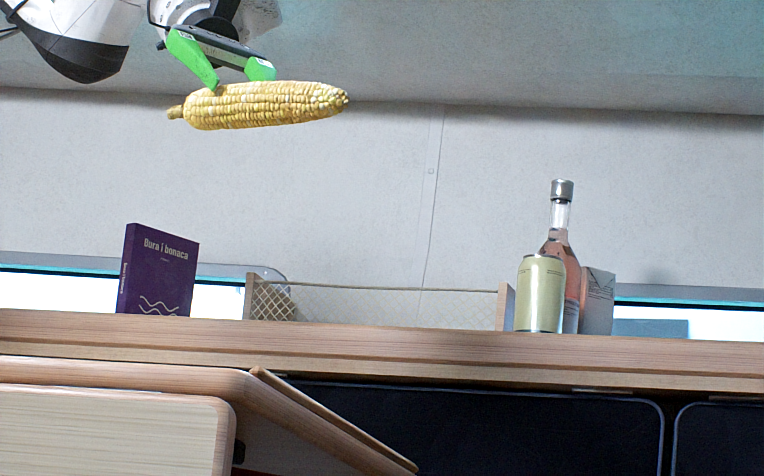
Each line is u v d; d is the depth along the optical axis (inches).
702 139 126.65
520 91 127.04
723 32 116.69
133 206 133.29
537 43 120.69
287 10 122.27
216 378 68.33
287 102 82.53
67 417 68.10
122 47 92.49
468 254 127.49
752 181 125.09
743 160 125.64
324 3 121.06
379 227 129.35
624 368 107.28
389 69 125.66
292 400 73.18
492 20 119.61
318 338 112.06
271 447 78.03
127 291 118.28
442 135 130.44
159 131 134.69
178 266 121.23
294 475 85.54
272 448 78.27
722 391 105.70
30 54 130.86
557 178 127.86
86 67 91.79
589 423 108.03
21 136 136.16
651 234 125.40
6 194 134.99
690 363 106.43
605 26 118.19
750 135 126.06
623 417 107.71
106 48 91.84
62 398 68.32
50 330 116.33
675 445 106.78
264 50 126.09
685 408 107.15
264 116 82.99
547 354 108.53
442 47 122.66
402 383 112.59
